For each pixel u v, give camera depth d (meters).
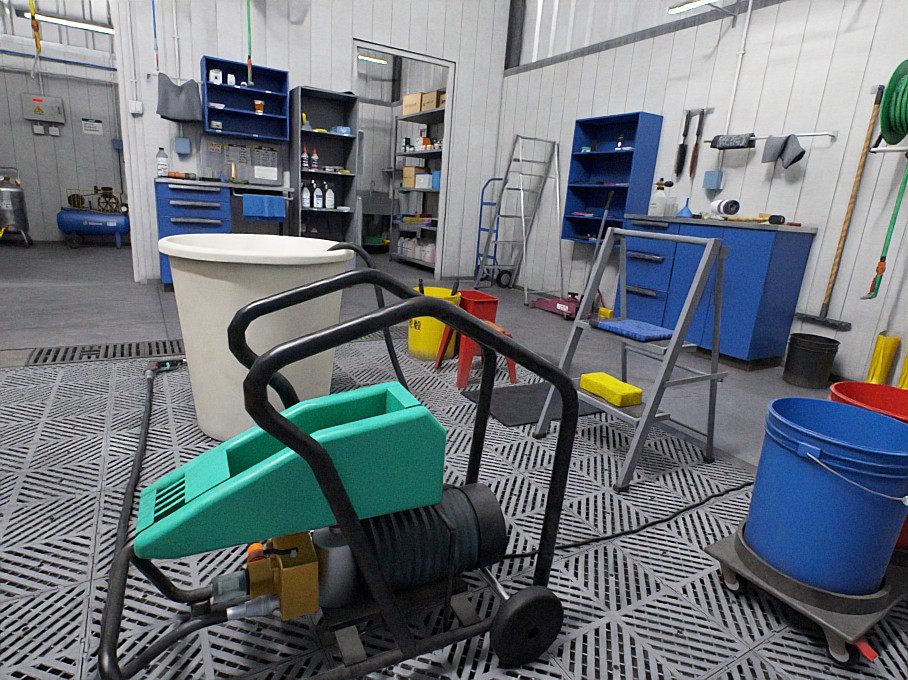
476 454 1.291
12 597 1.094
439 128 6.886
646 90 4.103
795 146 3.069
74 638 1.010
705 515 1.612
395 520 1.024
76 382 2.241
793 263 3.114
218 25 4.231
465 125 5.563
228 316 1.640
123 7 3.919
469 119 5.569
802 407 1.283
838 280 3.055
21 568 1.175
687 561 1.423
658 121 3.968
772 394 2.795
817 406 1.278
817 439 1.062
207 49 4.235
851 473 1.034
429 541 1.019
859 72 2.900
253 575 0.976
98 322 3.175
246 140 4.517
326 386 1.954
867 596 1.088
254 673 0.965
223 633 1.046
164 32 4.069
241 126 4.448
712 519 1.578
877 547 1.065
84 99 6.194
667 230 3.533
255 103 4.350
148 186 4.269
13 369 2.334
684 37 3.791
